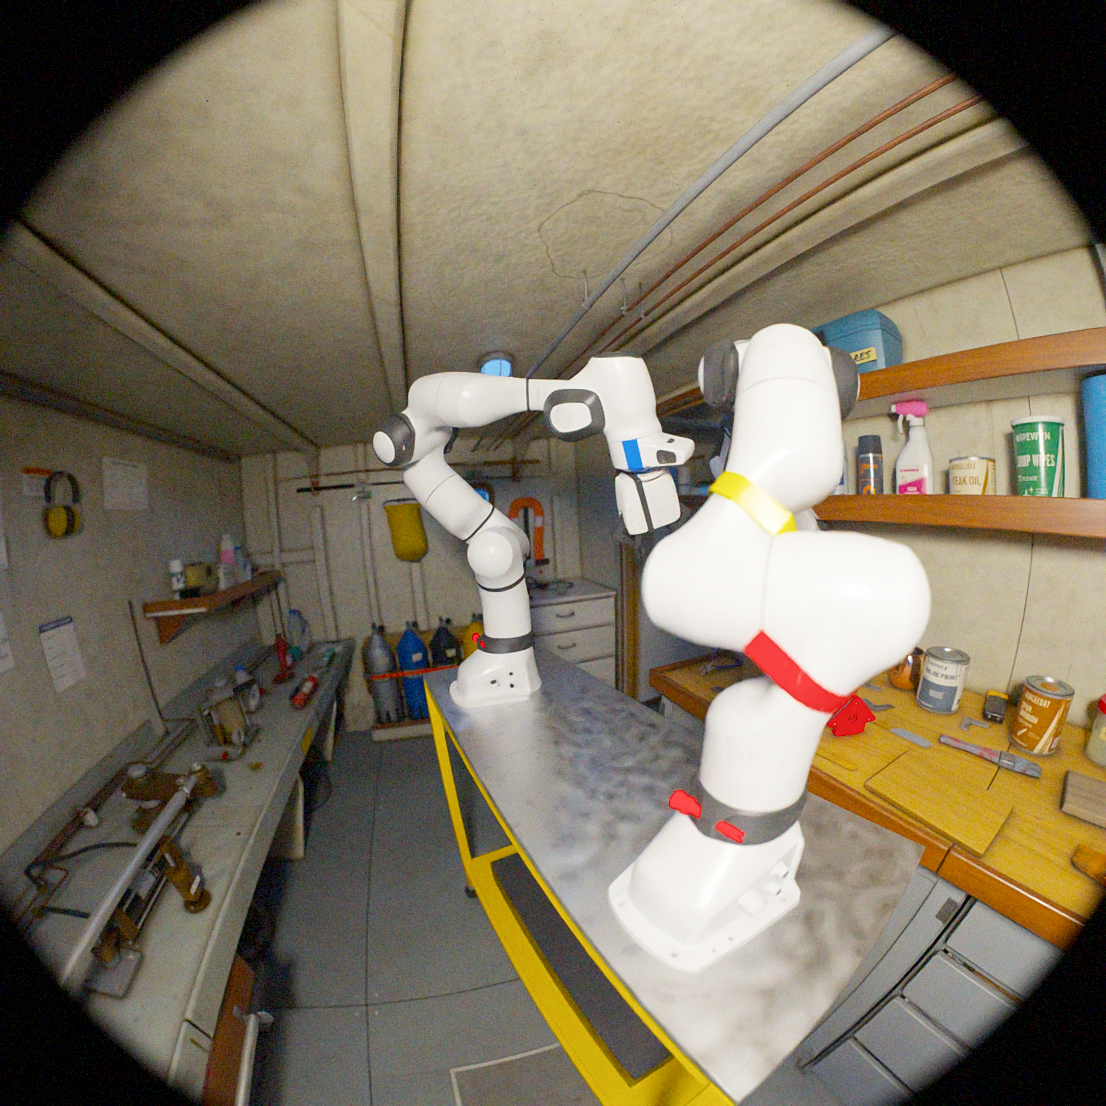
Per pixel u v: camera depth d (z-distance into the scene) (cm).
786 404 28.4
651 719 70.7
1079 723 32.4
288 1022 51.5
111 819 58.2
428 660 266.0
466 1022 63.5
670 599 31.9
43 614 57.0
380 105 24.2
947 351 56.0
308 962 74.2
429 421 70.8
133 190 21.2
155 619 115.7
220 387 94.7
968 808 30.7
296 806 117.1
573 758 60.2
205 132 19.3
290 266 55.0
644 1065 37.4
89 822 52.3
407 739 224.1
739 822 28.0
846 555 22.8
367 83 20.5
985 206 24.3
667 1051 39.7
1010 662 50.5
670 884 27.9
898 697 66.4
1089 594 33.1
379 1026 58.2
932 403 61.0
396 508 228.9
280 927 84.7
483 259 66.4
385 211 44.5
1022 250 27.8
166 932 36.0
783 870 26.4
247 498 211.5
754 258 59.9
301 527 226.7
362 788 173.1
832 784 45.9
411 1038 56.3
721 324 96.6
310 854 123.2
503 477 261.8
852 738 57.2
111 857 46.6
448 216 51.4
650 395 51.6
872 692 71.4
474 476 248.4
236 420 139.1
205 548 163.4
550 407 56.0
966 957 19.2
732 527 29.4
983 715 48.7
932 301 54.9
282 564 225.1
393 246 54.4
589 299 71.5
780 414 28.5
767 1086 34.8
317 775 179.7
